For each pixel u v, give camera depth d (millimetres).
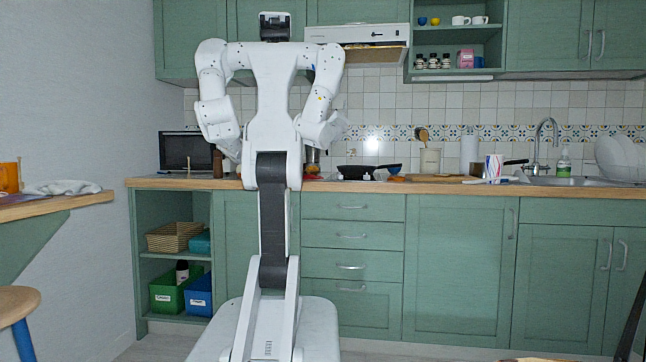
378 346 1749
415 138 2121
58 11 1365
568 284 1533
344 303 1686
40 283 1314
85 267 1528
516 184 1551
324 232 1656
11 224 1080
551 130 2009
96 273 1591
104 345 1645
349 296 1679
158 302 1868
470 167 1831
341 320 1697
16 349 1223
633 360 920
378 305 1664
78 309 1493
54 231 1069
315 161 2020
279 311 1335
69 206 963
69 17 1417
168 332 1909
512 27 1692
